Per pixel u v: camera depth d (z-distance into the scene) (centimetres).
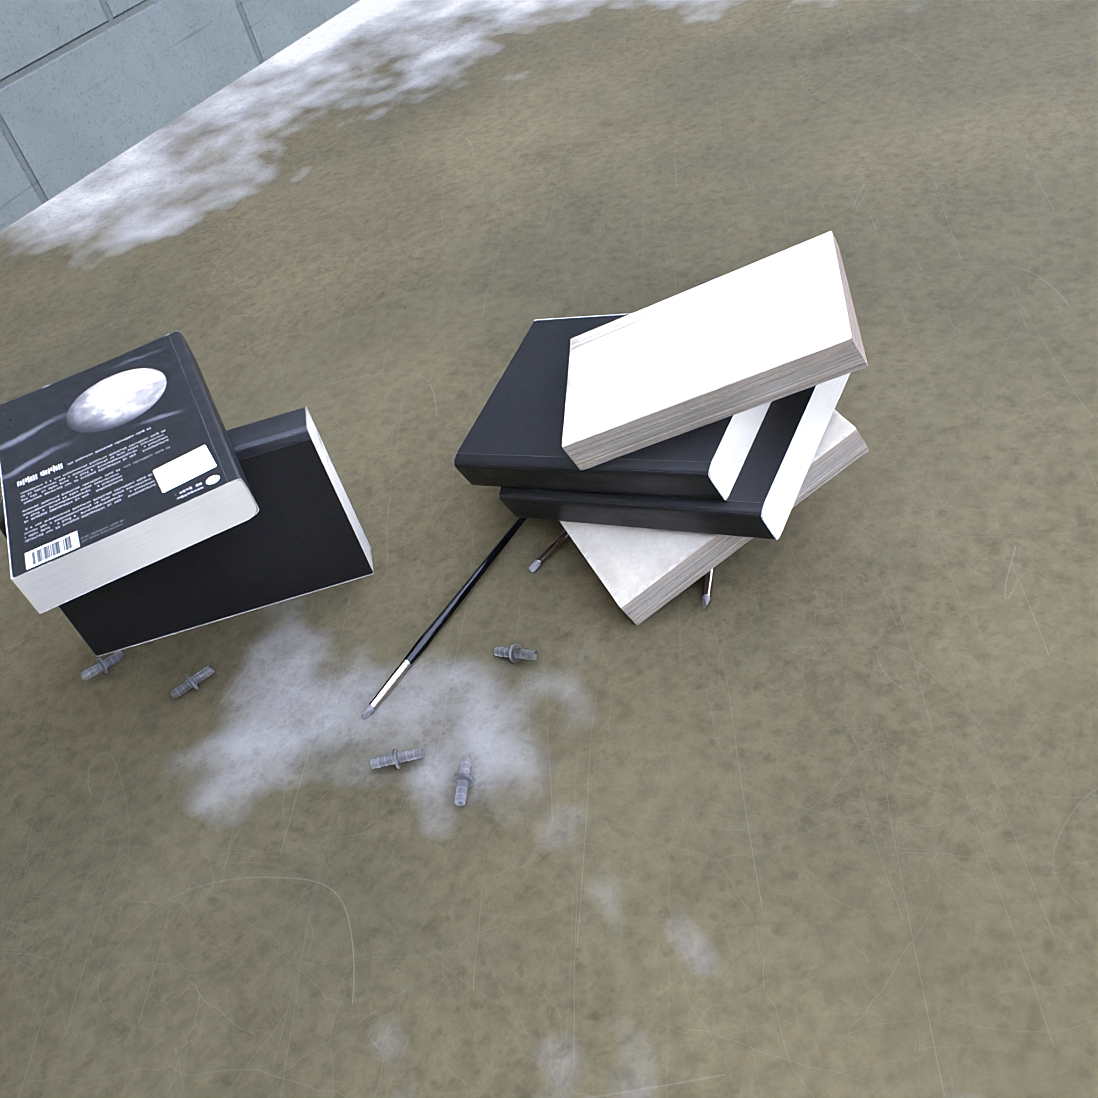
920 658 64.0
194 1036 56.8
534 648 70.8
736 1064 50.4
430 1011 55.1
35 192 142.5
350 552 77.4
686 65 131.9
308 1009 56.6
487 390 92.4
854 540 71.7
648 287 98.6
